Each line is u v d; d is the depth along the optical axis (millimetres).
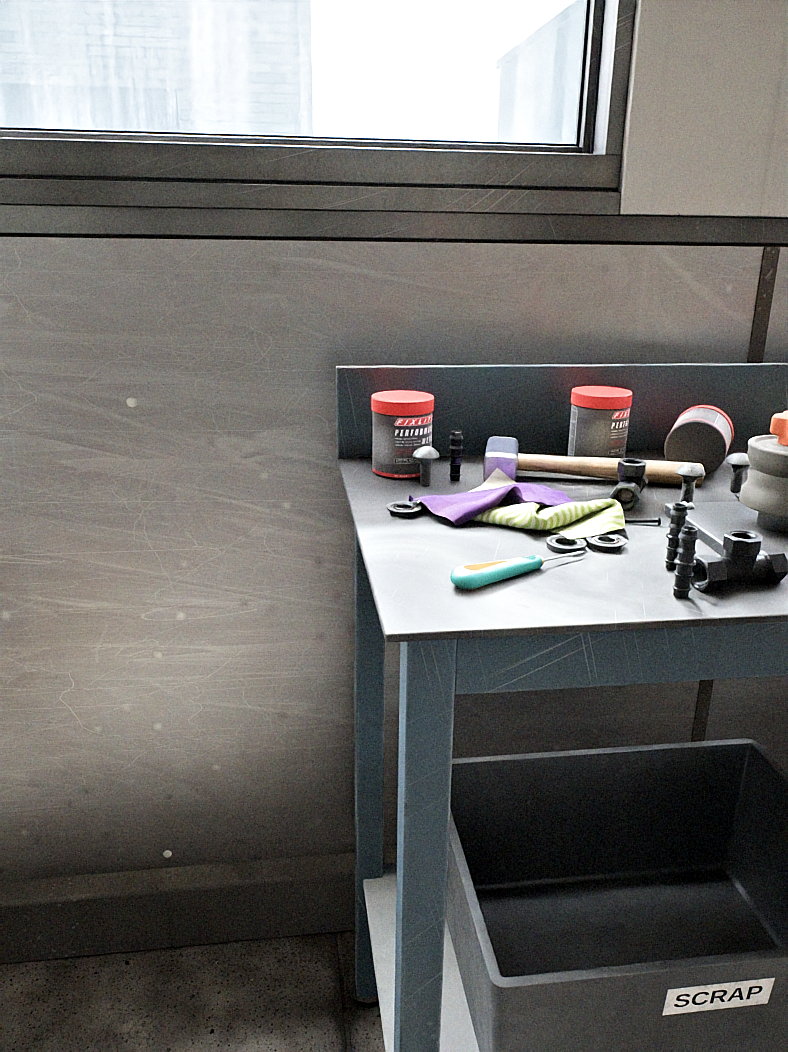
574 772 1240
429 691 682
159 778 1418
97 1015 1350
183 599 1320
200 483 1263
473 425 1133
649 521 884
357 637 1159
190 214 1139
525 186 1193
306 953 1471
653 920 1210
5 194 1097
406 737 694
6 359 1169
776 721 1556
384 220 1175
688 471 929
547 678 697
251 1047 1301
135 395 1209
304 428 1258
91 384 1195
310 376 1234
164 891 1434
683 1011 907
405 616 667
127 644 1332
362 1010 1365
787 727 1564
